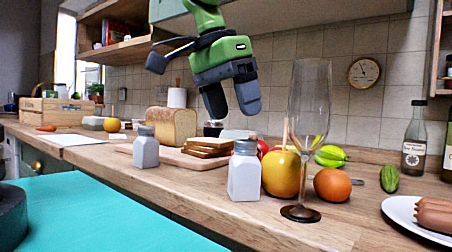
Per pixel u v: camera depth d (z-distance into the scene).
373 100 0.732
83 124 1.225
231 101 1.064
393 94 0.699
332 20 0.777
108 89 1.748
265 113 0.963
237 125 1.048
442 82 0.628
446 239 0.259
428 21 0.642
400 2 0.618
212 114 0.387
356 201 0.394
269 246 0.290
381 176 0.483
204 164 0.539
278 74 0.925
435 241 0.242
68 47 2.563
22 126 1.205
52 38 2.559
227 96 1.077
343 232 0.284
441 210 0.291
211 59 0.333
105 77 1.774
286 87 0.906
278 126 0.931
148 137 0.534
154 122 0.745
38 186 0.402
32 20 2.754
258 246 0.300
